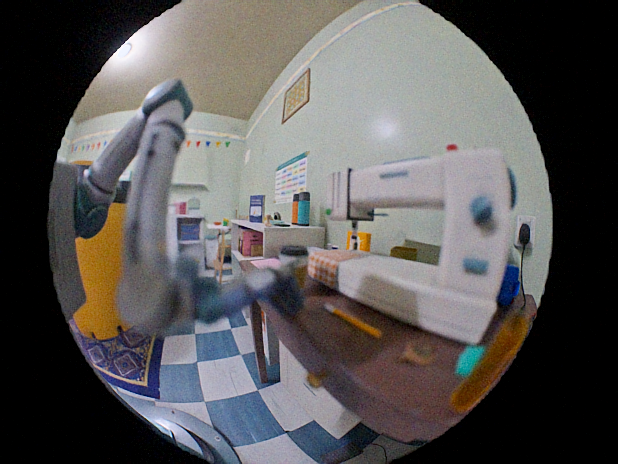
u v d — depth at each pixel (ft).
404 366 0.379
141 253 0.345
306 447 0.617
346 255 1.270
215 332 3.061
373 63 1.645
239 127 8.705
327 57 2.555
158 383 1.043
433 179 0.623
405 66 1.220
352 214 1.158
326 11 1.663
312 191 3.225
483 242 0.380
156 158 0.429
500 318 0.311
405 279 0.721
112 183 0.501
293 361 1.586
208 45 2.635
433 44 0.626
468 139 0.883
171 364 1.646
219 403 1.232
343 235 2.532
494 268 0.316
